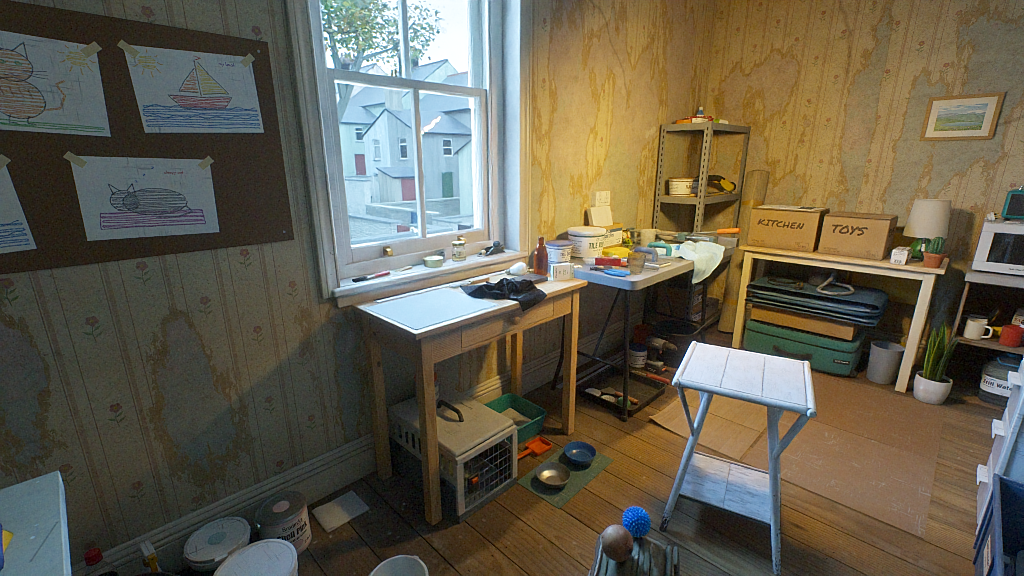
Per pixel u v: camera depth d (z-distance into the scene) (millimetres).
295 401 1686
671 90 3163
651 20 2830
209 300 1426
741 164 3445
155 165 1264
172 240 1325
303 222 1582
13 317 1132
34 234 1126
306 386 1705
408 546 1596
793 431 1372
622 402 2422
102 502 1332
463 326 1610
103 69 1156
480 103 2184
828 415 2389
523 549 1581
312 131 1530
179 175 1306
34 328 1162
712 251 2596
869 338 3044
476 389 2346
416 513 1745
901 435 2213
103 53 1150
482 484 1888
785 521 1697
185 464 1468
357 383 1856
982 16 2486
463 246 2117
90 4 1122
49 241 1147
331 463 1819
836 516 1719
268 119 1439
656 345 2824
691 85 3351
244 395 1555
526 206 2331
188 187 1326
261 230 1487
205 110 1320
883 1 2751
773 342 3022
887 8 2744
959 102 2600
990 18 2467
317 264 1636
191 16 1262
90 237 1198
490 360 2391
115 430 1321
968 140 2615
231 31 1333
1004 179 2547
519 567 1518
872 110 2885
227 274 1448
